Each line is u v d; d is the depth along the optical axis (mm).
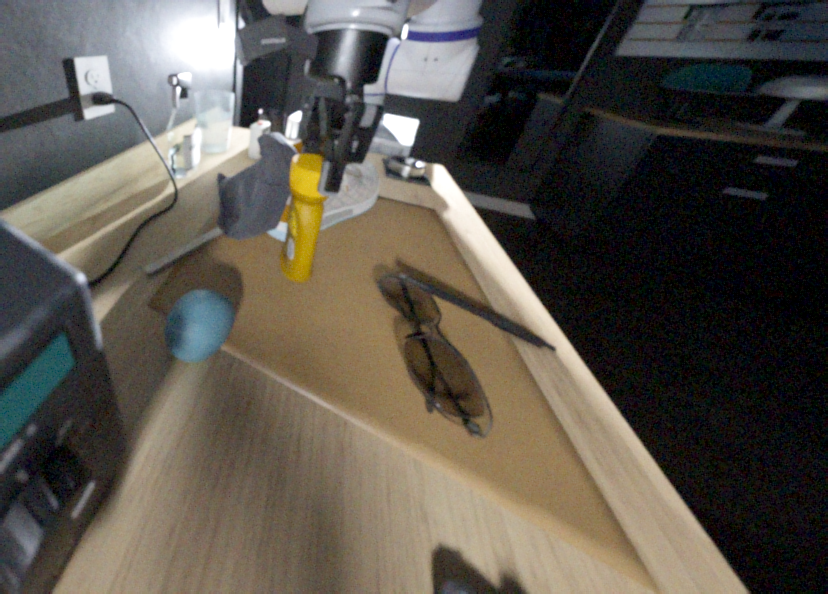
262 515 170
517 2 1390
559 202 1425
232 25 970
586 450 199
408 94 743
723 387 844
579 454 197
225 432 206
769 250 1013
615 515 172
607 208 1192
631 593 148
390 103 1828
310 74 261
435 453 197
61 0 399
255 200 353
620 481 185
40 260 120
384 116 854
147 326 281
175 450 197
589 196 1272
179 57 704
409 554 158
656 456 701
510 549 160
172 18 647
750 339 984
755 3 1070
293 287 327
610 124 1241
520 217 1654
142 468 188
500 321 275
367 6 211
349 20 222
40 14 377
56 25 399
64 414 116
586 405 224
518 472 189
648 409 791
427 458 194
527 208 1638
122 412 216
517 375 244
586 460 195
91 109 477
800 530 597
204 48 815
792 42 1052
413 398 227
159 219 447
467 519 170
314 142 314
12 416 91
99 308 299
